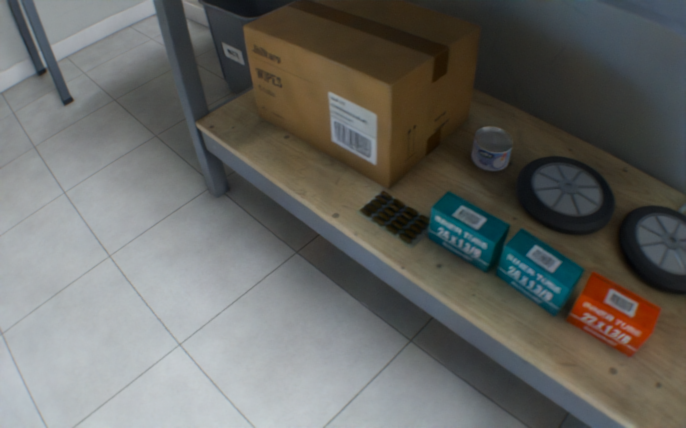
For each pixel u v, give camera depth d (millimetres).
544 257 654
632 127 907
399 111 767
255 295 1009
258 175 968
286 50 836
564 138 956
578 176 839
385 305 981
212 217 1172
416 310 969
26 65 1757
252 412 825
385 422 805
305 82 856
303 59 819
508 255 678
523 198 813
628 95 877
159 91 1604
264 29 867
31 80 1763
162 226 1156
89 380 863
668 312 652
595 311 607
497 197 844
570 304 680
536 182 834
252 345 924
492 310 684
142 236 1135
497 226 699
